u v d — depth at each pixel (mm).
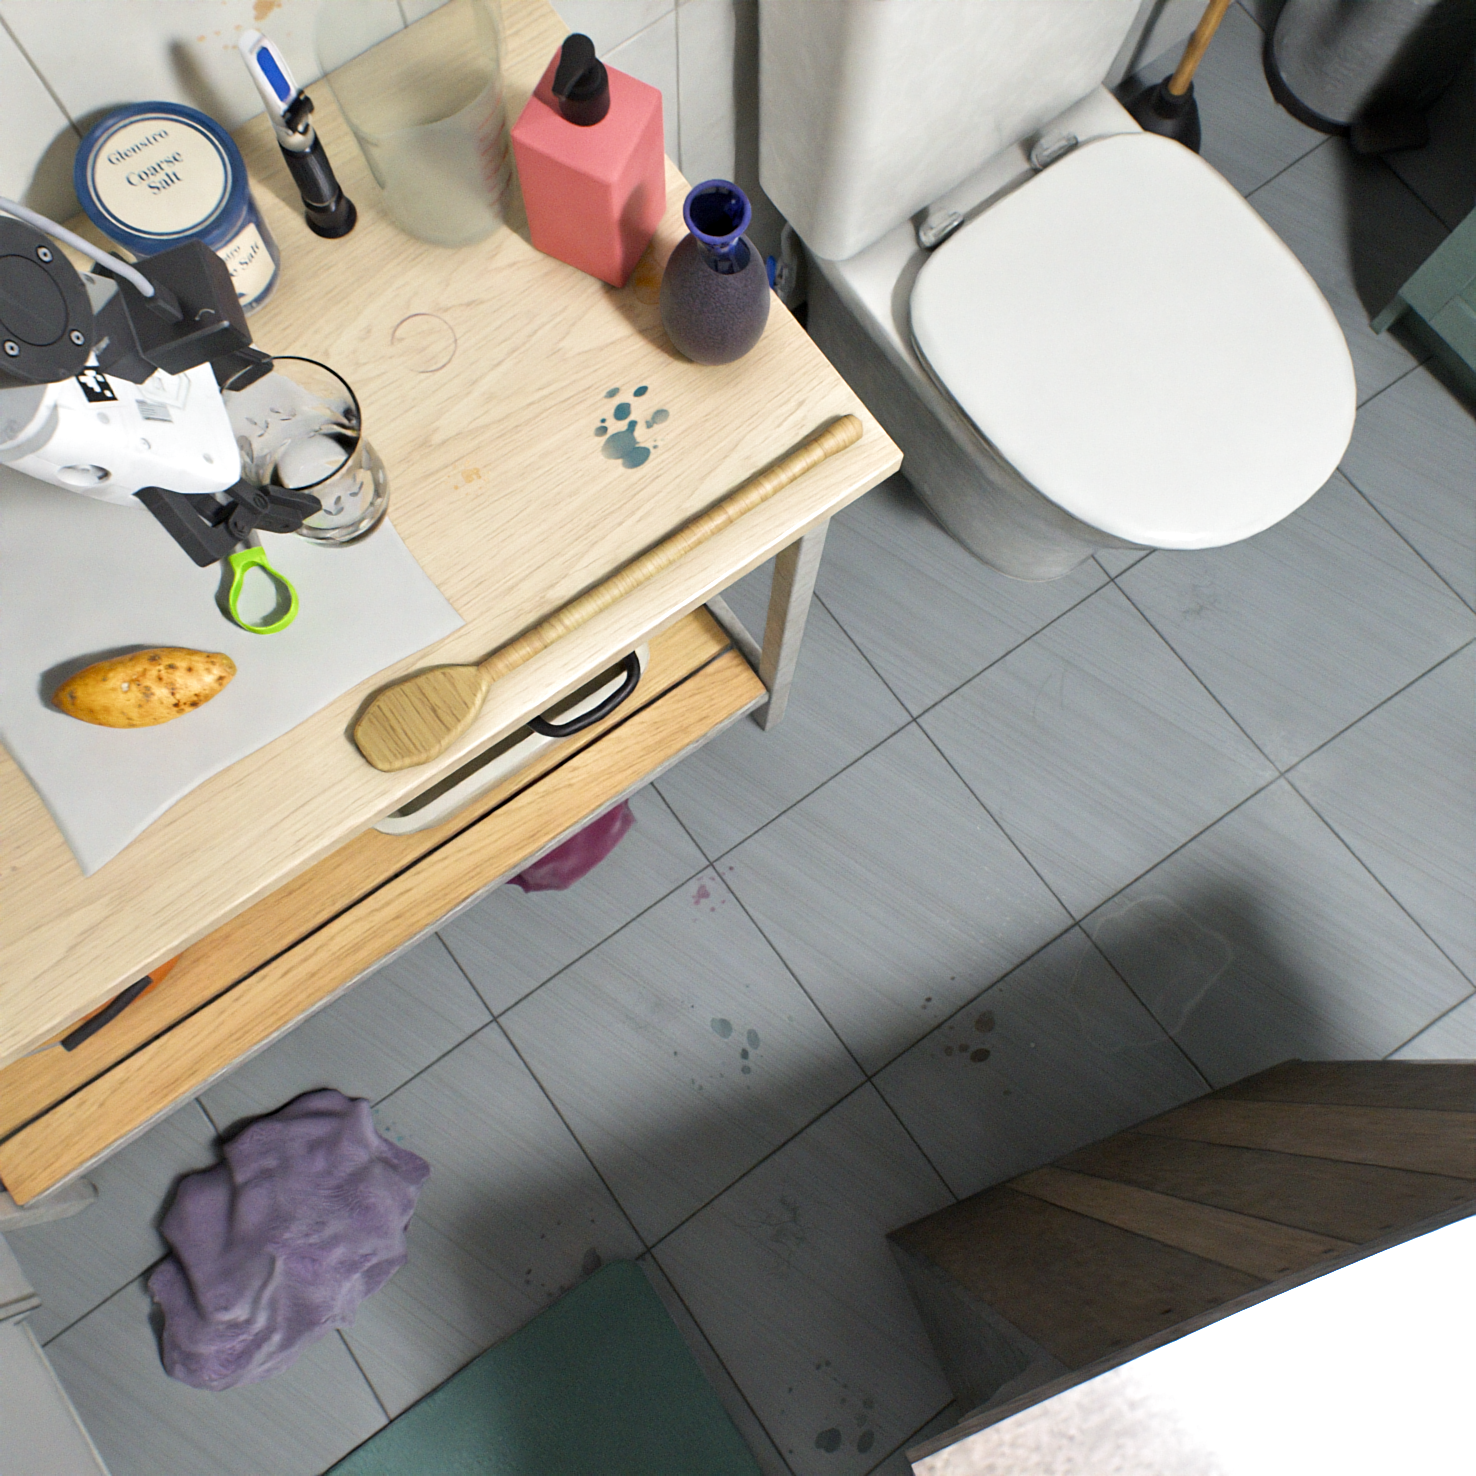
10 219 552
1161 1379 873
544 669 1005
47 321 563
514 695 1000
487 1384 1647
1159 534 1433
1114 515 1435
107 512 1027
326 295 1070
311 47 1090
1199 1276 991
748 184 1632
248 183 985
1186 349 1472
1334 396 1465
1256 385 1464
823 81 1290
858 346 1737
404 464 1040
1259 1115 1471
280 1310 1609
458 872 1592
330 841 975
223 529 712
